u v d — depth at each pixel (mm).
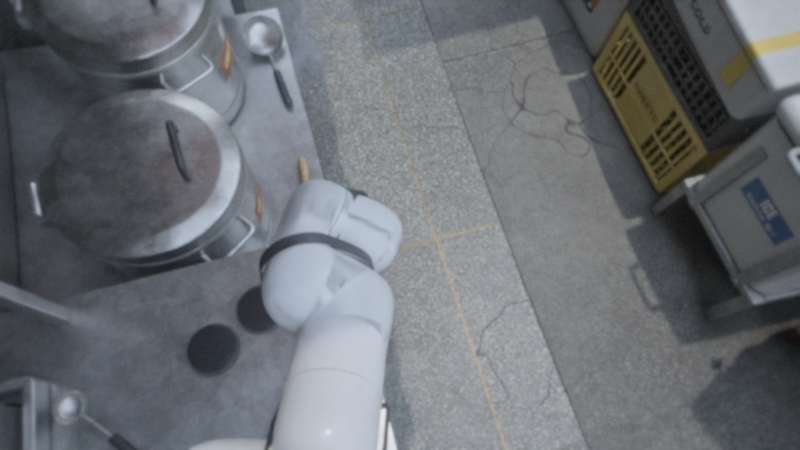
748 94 1456
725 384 1739
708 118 1644
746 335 1792
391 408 1686
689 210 1936
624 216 1923
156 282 940
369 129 2024
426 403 1693
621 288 1834
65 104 1488
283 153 1455
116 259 1013
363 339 466
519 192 1947
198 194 1023
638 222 1917
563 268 1853
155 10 1161
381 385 464
